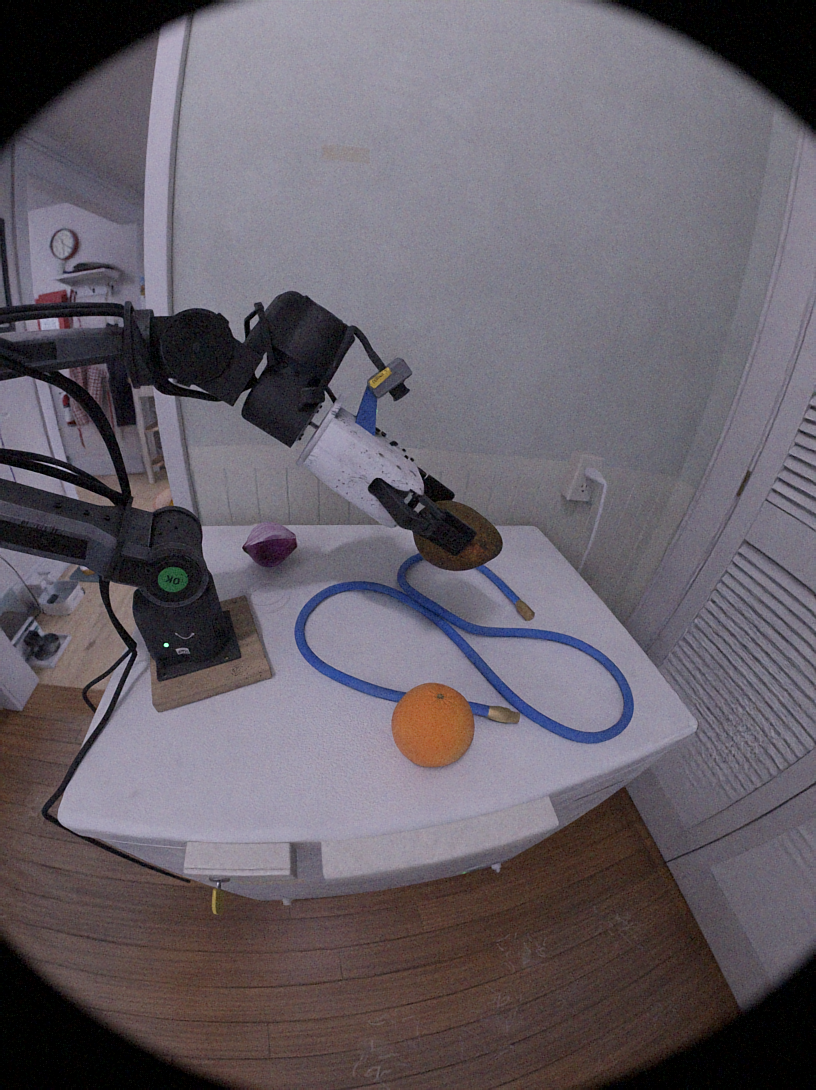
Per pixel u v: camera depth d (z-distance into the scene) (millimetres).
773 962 319
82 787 198
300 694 336
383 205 415
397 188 402
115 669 309
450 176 401
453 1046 374
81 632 1192
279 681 345
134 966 388
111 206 1295
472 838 246
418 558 559
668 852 730
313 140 335
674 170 404
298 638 386
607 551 944
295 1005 421
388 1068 326
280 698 328
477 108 335
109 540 216
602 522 875
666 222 469
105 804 195
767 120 308
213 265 411
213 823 212
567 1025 396
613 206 449
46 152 689
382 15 223
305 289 468
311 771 270
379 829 238
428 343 558
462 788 273
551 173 410
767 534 599
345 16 217
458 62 284
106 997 304
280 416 252
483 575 558
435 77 298
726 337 632
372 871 217
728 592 710
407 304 514
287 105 293
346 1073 308
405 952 564
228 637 353
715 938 481
